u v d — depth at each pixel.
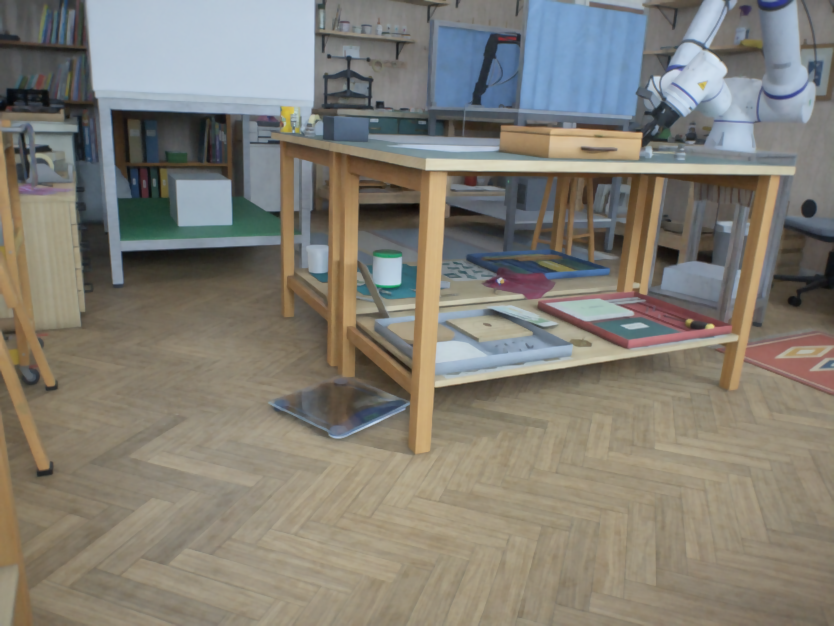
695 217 3.148
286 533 1.380
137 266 3.544
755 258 2.119
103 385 2.048
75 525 1.367
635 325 2.192
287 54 3.143
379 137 2.495
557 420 1.967
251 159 5.056
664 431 1.928
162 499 1.475
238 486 1.542
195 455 1.668
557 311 2.288
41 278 2.451
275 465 1.642
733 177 2.178
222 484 1.546
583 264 3.102
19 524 1.360
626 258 2.632
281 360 2.326
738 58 4.305
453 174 2.183
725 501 1.578
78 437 1.725
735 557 1.371
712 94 1.924
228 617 1.143
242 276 3.443
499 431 1.880
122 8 2.796
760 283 2.966
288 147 2.575
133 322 2.645
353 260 2.096
